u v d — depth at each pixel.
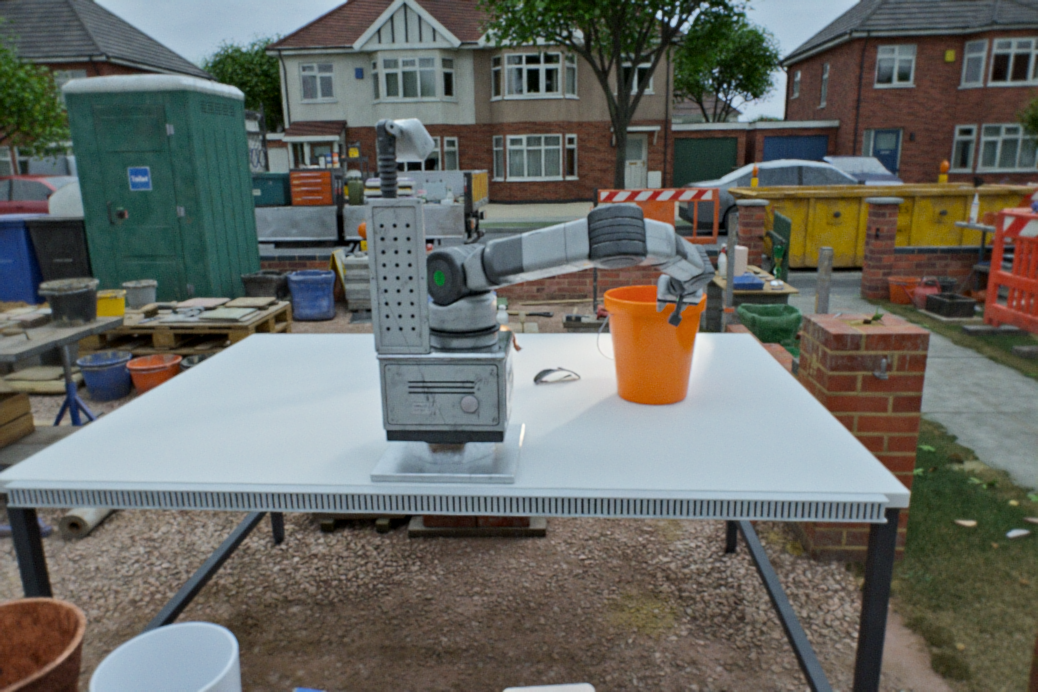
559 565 2.739
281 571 2.740
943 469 3.461
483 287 1.409
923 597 2.477
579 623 2.392
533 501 1.405
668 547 2.847
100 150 6.571
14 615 0.893
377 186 9.570
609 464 1.528
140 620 2.456
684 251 1.372
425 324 1.416
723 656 2.222
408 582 2.636
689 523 3.028
